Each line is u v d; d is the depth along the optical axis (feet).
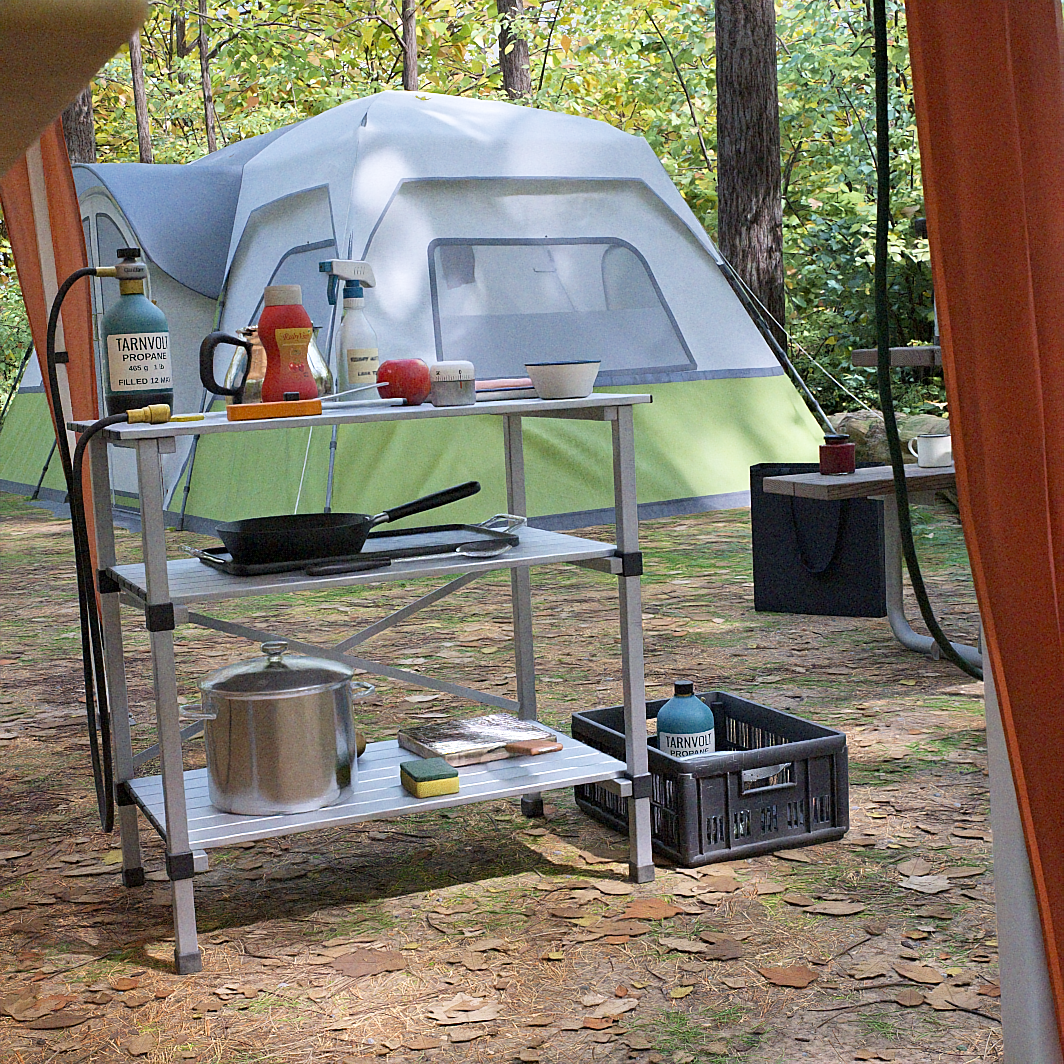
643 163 25.869
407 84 106.028
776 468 15.233
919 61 2.234
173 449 6.739
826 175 50.823
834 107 40.149
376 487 21.312
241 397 7.796
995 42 2.211
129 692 12.930
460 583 8.803
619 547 7.683
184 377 26.305
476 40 114.773
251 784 7.319
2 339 52.374
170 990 6.761
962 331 2.323
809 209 53.190
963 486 2.366
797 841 8.204
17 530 26.338
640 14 153.740
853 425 27.382
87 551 6.928
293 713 7.292
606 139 25.669
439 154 23.732
